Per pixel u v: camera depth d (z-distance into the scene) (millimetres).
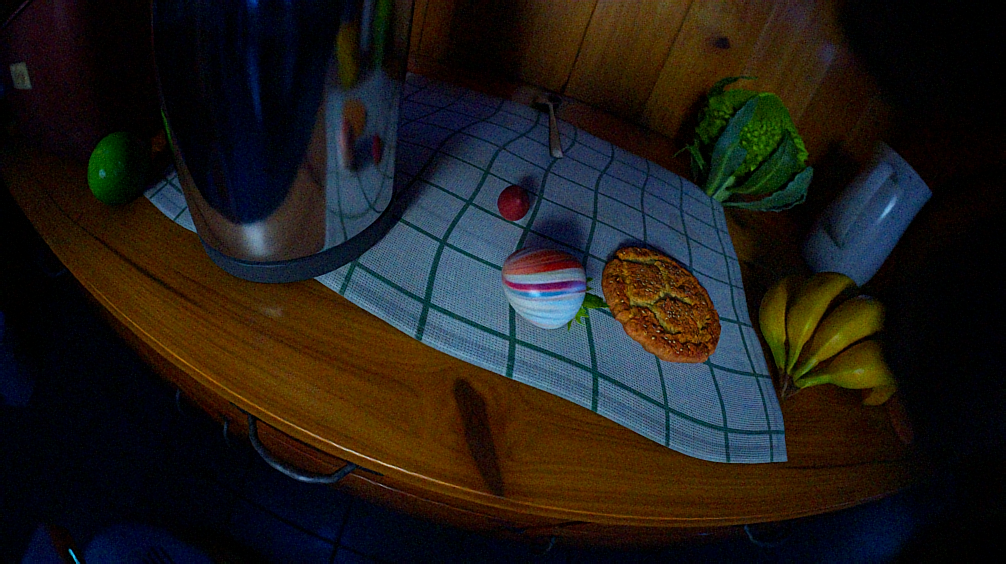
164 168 188
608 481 139
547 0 395
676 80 435
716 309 240
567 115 430
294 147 112
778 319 208
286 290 161
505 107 390
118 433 547
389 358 155
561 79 475
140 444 573
